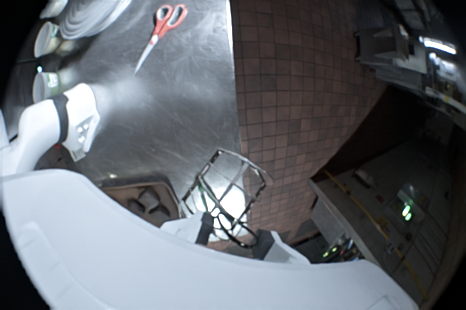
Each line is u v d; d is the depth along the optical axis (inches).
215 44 10.44
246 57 40.57
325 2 29.62
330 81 50.87
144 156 14.06
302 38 39.37
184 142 14.58
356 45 42.32
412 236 24.64
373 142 83.56
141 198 15.20
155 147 13.95
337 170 81.14
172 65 10.47
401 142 105.86
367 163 82.86
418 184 47.76
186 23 8.62
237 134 15.63
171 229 2.16
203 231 3.00
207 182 17.92
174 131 13.71
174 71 10.82
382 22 31.79
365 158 88.34
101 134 11.09
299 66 45.37
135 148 13.29
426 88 17.41
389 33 18.27
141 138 13.00
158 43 8.92
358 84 54.35
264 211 83.58
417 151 83.19
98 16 3.26
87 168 12.06
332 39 40.31
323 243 123.58
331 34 38.96
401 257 19.56
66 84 6.09
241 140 55.98
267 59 42.15
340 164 81.62
